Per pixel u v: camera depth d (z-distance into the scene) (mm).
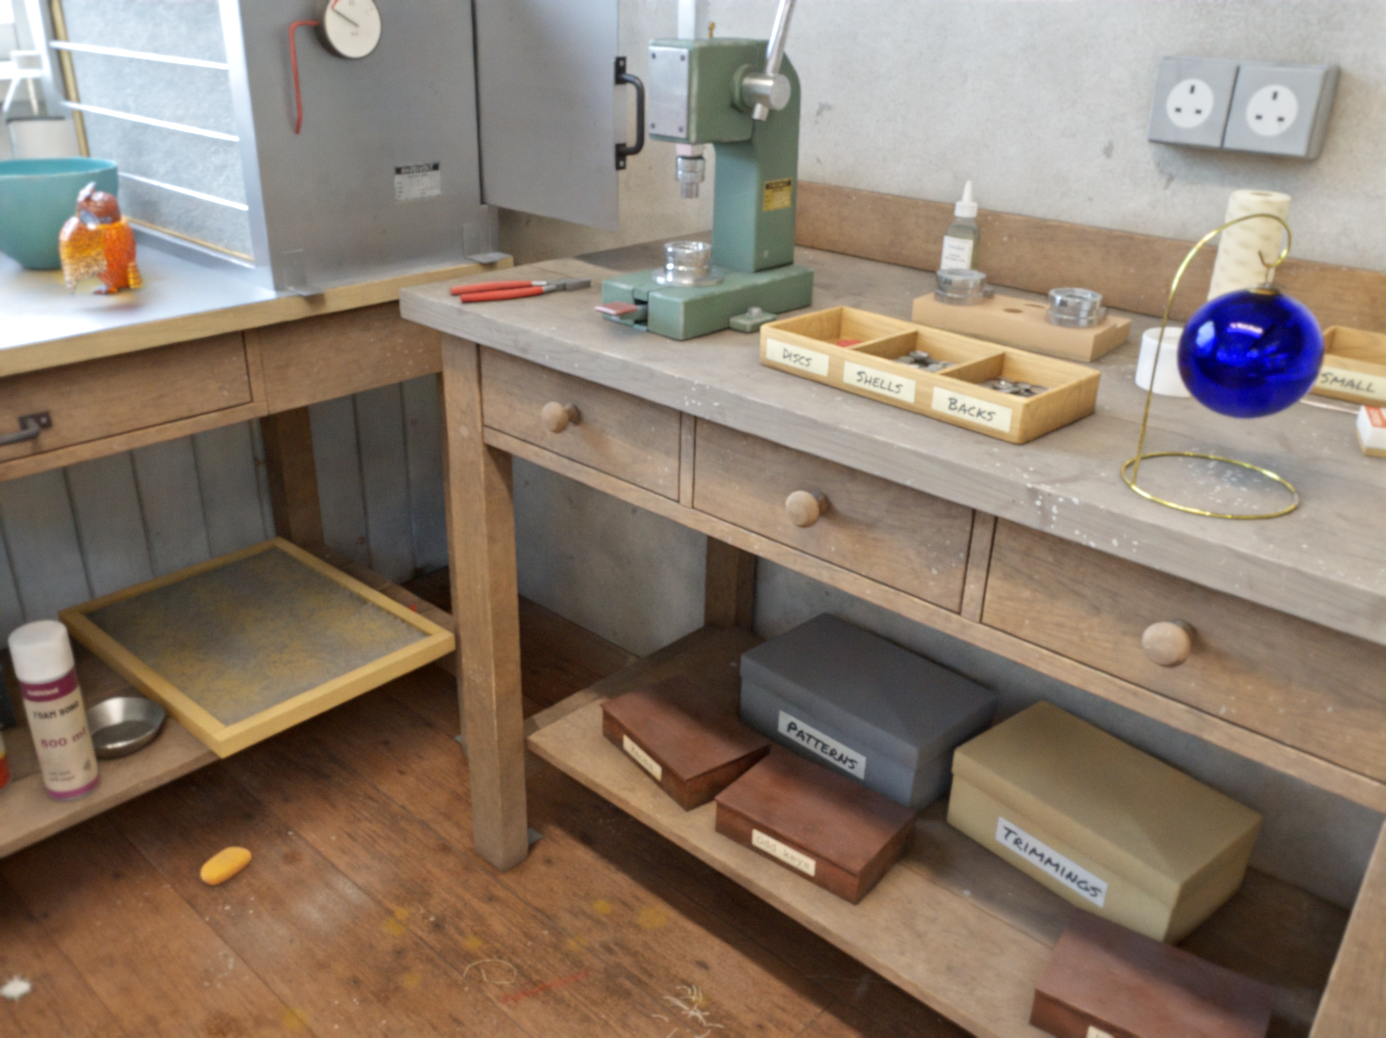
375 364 1553
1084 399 1036
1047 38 1400
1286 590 798
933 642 1790
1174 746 1565
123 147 1643
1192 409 1080
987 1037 1228
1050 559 953
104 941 1590
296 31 1343
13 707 1702
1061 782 1422
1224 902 1400
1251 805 1515
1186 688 905
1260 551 808
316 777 1926
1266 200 1170
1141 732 1592
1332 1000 896
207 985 1527
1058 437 1003
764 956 1599
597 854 1776
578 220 1491
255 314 1379
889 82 1559
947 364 1116
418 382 2414
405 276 1518
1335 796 1437
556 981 1549
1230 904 1402
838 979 1566
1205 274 1331
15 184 1393
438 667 2241
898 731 1510
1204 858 1304
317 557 2163
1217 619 872
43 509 1931
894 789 1529
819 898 1392
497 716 1616
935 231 1548
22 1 1921
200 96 1451
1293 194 1270
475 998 1520
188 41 1423
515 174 1547
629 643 2305
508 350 1301
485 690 1610
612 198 1439
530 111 1492
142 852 1752
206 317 1336
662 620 2215
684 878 1733
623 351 1199
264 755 1976
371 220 1489
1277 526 847
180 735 1651
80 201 1337
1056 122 1423
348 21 1362
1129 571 909
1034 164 1457
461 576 1564
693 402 1129
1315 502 889
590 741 1665
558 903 1680
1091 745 1494
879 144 1597
